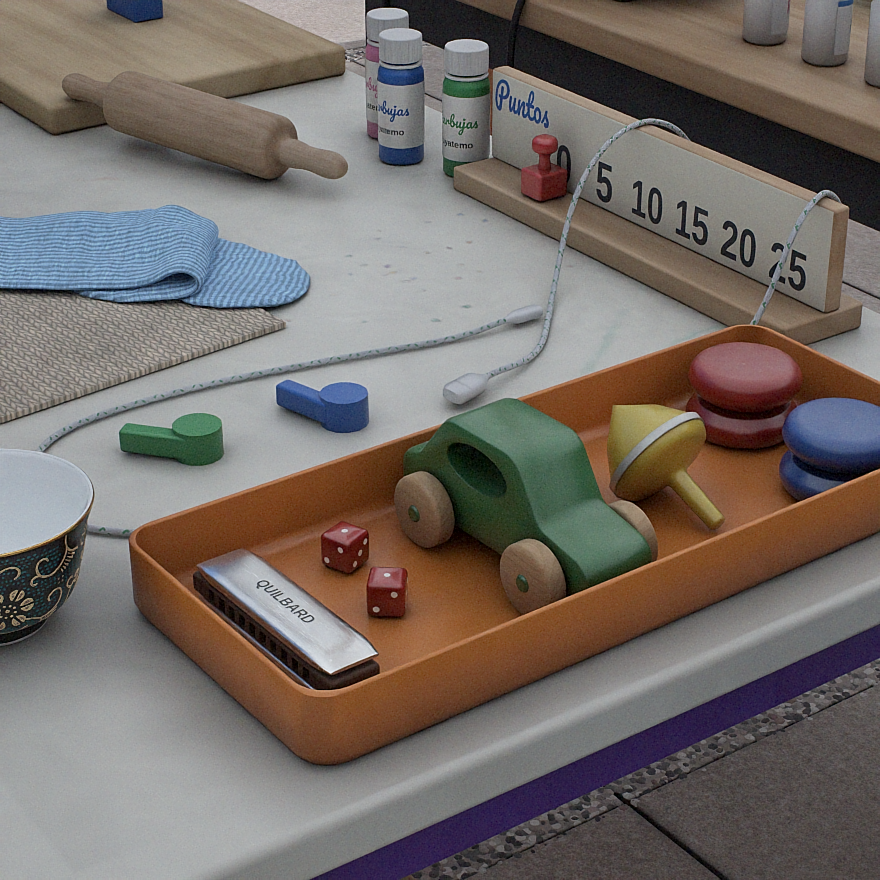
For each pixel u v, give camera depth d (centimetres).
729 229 109.8
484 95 125.5
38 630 81.2
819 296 105.3
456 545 86.8
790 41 141.2
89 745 74.5
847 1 133.8
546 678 78.4
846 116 127.2
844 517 85.7
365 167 129.8
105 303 109.6
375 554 86.2
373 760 73.7
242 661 74.8
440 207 123.4
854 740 197.6
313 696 71.5
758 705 90.1
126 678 78.4
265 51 145.2
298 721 72.4
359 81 146.0
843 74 134.4
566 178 120.0
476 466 85.0
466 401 98.9
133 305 109.3
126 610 82.8
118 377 101.4
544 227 119.1
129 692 77.5
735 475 92.4
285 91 143.9
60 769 73.2
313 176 128.3
